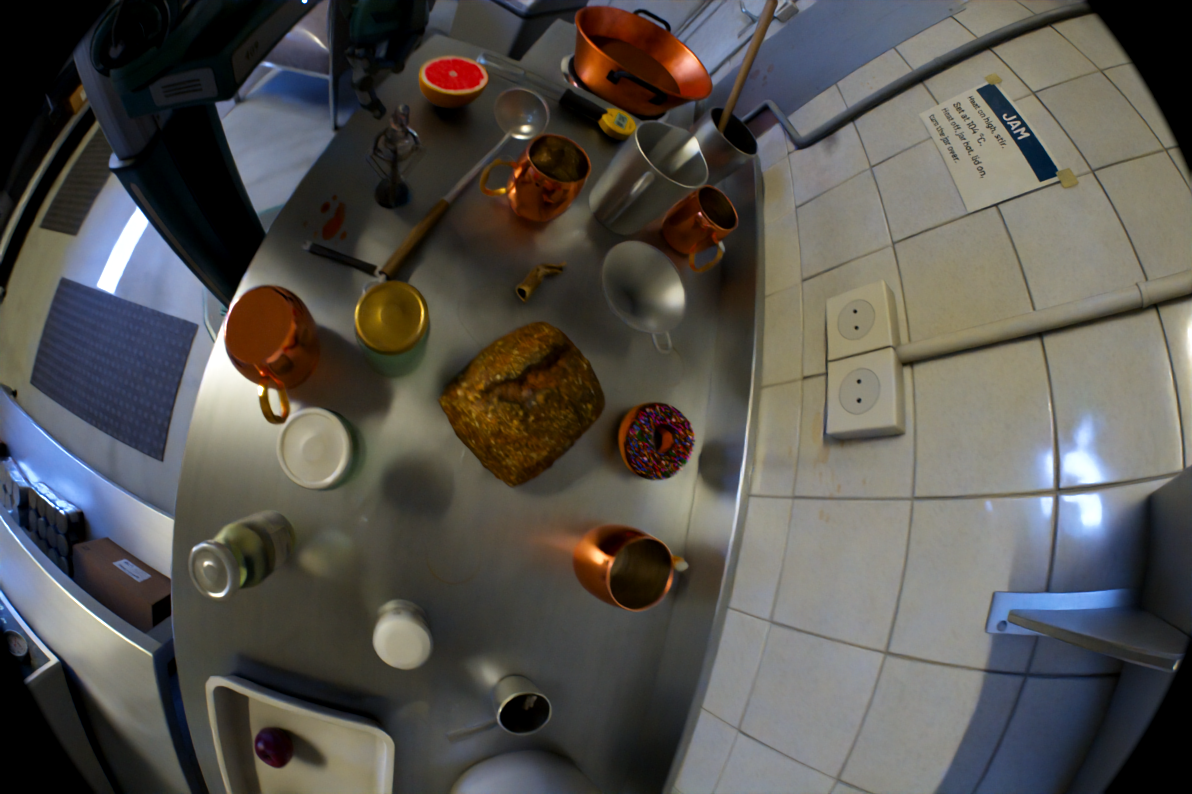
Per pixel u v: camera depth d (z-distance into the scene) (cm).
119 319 61.4
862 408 33.8
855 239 41.8
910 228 33.9
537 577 43.3
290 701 25.3
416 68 42.7
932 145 30.1
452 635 37.6
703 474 54.9
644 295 52.9
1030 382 19.7
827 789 21.7
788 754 28.0
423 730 33.3
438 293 42.3
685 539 53.7
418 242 40.5
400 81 41.4
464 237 44.4
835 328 39.1
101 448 54.8
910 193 33.9
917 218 33.0
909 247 34.0
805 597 36.0
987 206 23.8
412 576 36.9
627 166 43.1
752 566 44.2
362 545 34.9
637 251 49.5
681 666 45.1
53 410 37.5
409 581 36.6
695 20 134.5
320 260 35.8
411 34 21.3
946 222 29.3
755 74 72.2
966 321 26.8
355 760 27.8
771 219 58.4
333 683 29.9
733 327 58.0
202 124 28.3
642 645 48.3
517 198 43.8
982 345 24.6
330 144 36.4
